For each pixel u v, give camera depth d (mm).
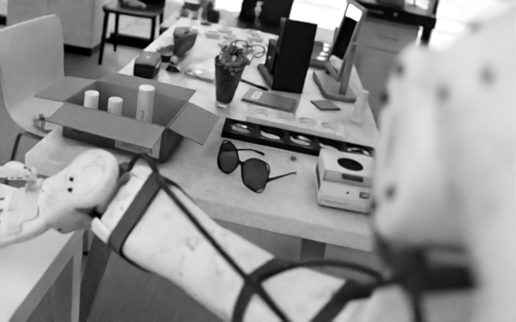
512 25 133
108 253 1271
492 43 137
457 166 141
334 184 948
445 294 215
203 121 1111
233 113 1357
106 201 603
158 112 1217
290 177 1056
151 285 1764
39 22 2002
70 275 978
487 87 127
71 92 1163
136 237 535
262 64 1739
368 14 2988
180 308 1666
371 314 312
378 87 3194
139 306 1660
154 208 544
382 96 247
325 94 1550
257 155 1140
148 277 1803
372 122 1394
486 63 134
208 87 1527
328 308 387
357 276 1864
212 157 1112
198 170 1053
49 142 1107
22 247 839
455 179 148
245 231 2117
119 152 1096
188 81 1559
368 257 1981
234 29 2280
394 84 235
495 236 95
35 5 4076
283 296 417
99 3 4029
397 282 204
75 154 1069
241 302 435
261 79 1650
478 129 124
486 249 101
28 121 1865
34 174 703
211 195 967
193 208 541
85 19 3986
